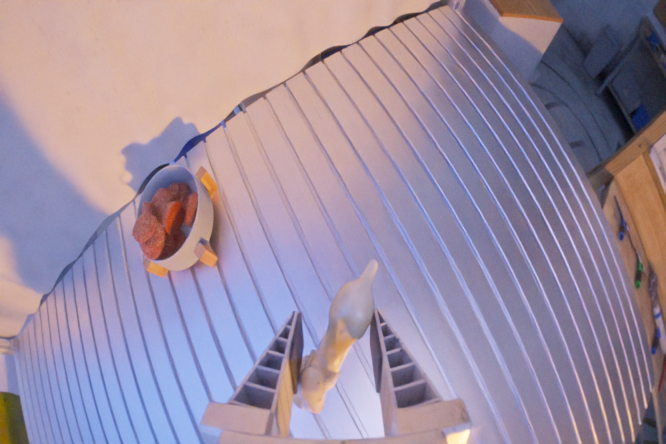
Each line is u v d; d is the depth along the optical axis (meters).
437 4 1.243
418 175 0.499
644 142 0.554
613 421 0.305
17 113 0.194
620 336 0.366
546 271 0.433
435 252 0.456
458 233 0.464
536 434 0.341
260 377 0.100
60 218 0.380
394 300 0.436
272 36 0.470
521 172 0.498
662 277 0.553
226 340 0.423
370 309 0.119
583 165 1.492
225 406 0.075
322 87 0.567
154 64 0.360
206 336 0.424
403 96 0.557
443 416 0.068
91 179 0.394
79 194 0.394
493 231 0.463
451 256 0.453
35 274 0.379
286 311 0.436
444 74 0.577
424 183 0.494
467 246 0.457
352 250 0.462
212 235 0.477
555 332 0.395
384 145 0.520
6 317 0.338
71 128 0.298
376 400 0.390
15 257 0.308
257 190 0.500
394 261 0.454
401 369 0.095
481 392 0.380
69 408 0.361
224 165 0.519
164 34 0.329
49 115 0.248
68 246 0.430
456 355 0.403
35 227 0.324
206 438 0.068
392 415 0.079
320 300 0.440
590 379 0.352
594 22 1.635
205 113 0.506
